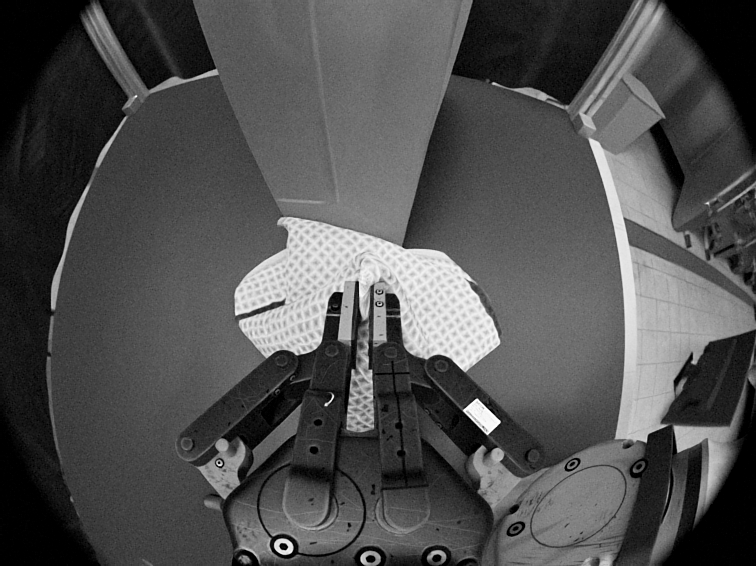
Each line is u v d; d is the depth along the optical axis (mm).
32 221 170
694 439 788
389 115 121
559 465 107
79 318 234
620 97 886
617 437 222
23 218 146
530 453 72
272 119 134
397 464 70
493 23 243
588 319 255
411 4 63
